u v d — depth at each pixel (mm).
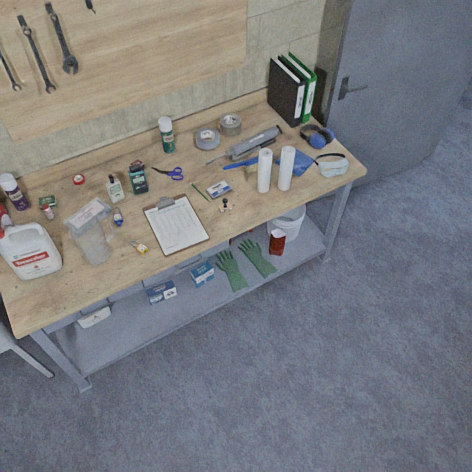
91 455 2331
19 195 2059
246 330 2744
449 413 2465
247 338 2714
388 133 3058
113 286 1897
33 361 2339
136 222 2098
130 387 2538
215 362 2625
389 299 2875
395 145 3209
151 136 2369
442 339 2718
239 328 2752
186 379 2566
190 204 2159
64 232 2062
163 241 2030
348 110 2701
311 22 2403
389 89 2707
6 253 1735
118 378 2567
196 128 2485
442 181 3479
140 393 2518
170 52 2062
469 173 3531
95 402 2488
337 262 3037
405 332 2743
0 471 2285
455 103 3227
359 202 3350
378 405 2488
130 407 2474
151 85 2138
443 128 3421
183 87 2245
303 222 3022
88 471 2288
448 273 2992
